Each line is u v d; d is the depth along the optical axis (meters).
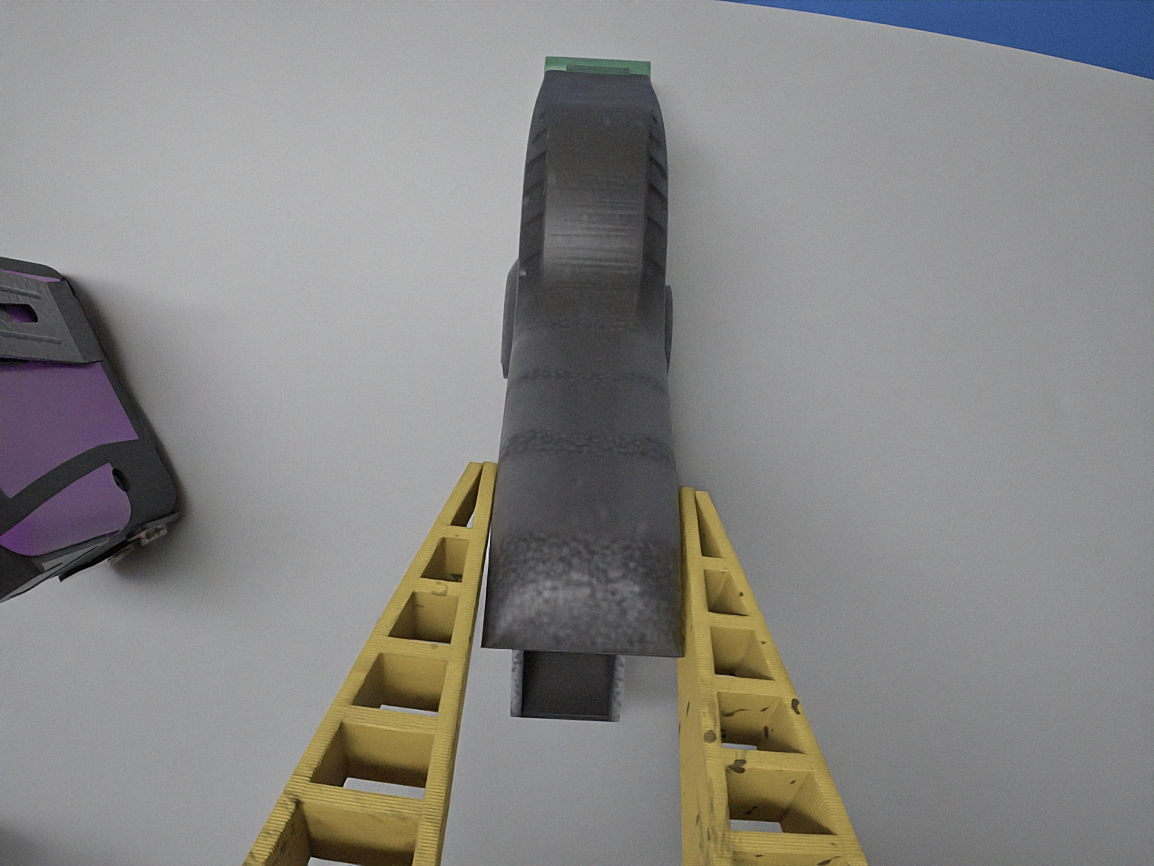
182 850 0.250
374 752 0.096
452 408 0.235
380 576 0.240
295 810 0.084
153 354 0.234
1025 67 0.223
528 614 0.111
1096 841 0.247
